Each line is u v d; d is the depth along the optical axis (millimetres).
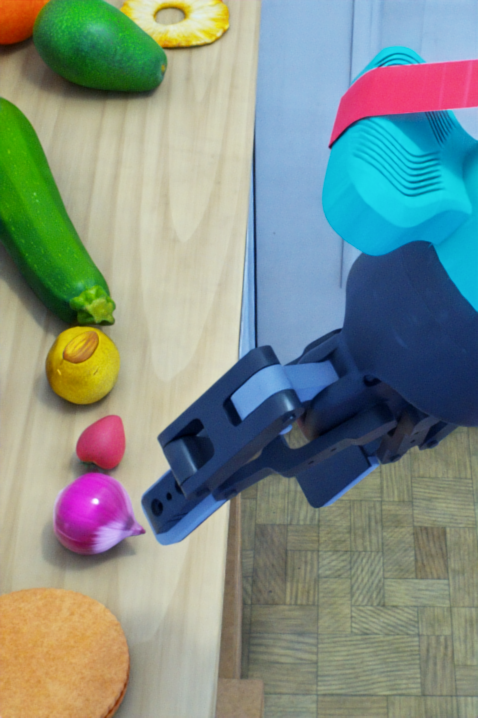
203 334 826
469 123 1560
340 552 1731
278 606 1673
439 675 1620
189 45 1021
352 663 1625
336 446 508
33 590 685
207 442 506
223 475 490
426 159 451
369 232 428
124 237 881
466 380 471
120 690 650
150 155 938
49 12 950
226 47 1028
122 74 957
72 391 765
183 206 904
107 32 945
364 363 481
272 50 1487
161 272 861
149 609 695
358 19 1458
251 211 1632
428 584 1705
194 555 718
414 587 1701
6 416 776
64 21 943
